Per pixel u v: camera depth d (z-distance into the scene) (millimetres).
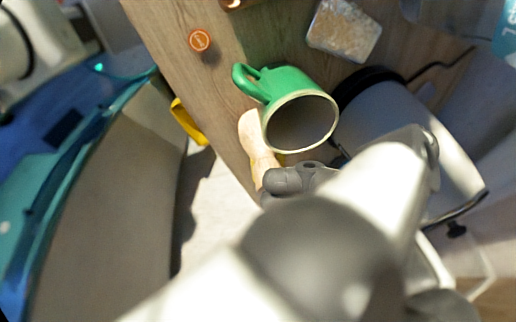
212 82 177
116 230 365
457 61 169
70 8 272
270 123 188
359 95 188
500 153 148
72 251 218
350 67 187
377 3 119
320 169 90
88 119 603
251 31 139
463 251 257
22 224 211
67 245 213
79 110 838
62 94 695
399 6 119
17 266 128
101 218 329
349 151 213
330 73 192
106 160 399
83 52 200
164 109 815
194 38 131
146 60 583
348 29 137
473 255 223
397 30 144
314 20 129
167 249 550
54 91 652
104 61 512
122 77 603
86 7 319
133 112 565
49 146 949
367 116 175
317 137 167
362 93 185
